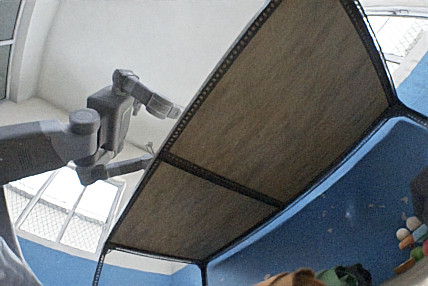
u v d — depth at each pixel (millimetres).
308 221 936
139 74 2497
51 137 494
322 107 682
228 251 1326
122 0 1886
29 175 481
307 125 724
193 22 2213
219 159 754
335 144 823
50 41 1936
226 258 1303
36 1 1335
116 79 755
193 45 2394
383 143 764
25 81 1898
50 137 491
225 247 1296
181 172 765
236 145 725
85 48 2121
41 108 2221
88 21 1932
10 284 133
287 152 795
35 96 2269
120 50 2248
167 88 2697
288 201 1044
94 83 2430
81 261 1336
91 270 1337
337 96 661
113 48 2212
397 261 498
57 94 2384
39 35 1713
